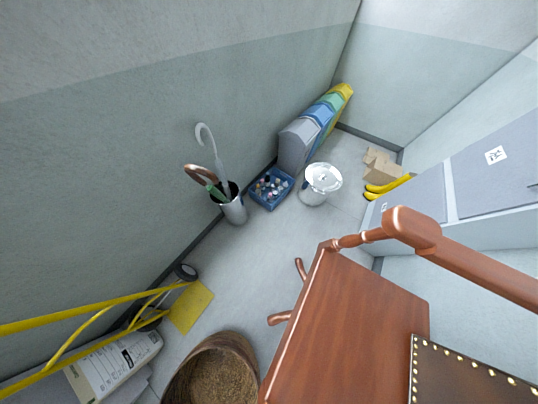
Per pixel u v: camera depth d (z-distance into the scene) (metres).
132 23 0.267
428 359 0.347
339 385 0.354
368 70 1.356
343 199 1.334
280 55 0.673
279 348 0.424
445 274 0.580
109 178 0.378
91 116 0.290
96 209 0.390
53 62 0.222
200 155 0.614
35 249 0.324
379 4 1.035
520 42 0.836
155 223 0.605
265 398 0.338
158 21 0.294
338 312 0.439
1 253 0.282
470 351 0.403
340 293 0.467
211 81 0.469
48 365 0.338
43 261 0.348
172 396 0.569
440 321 0.507
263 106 0.796
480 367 0.274
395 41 1.126
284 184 1.299
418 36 1.044
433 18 0.951
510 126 0.503
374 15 1.087
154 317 0.705
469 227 0.480
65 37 0.219
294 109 1.180
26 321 0.250
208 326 0.804
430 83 1.186
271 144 1.190
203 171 0.315
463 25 0.906
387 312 0.443
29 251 0.317
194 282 0.912
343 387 0.352
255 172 1.238
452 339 0.452
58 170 0.291
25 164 0.252
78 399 0.468
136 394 0.578
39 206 0.295
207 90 0.475
